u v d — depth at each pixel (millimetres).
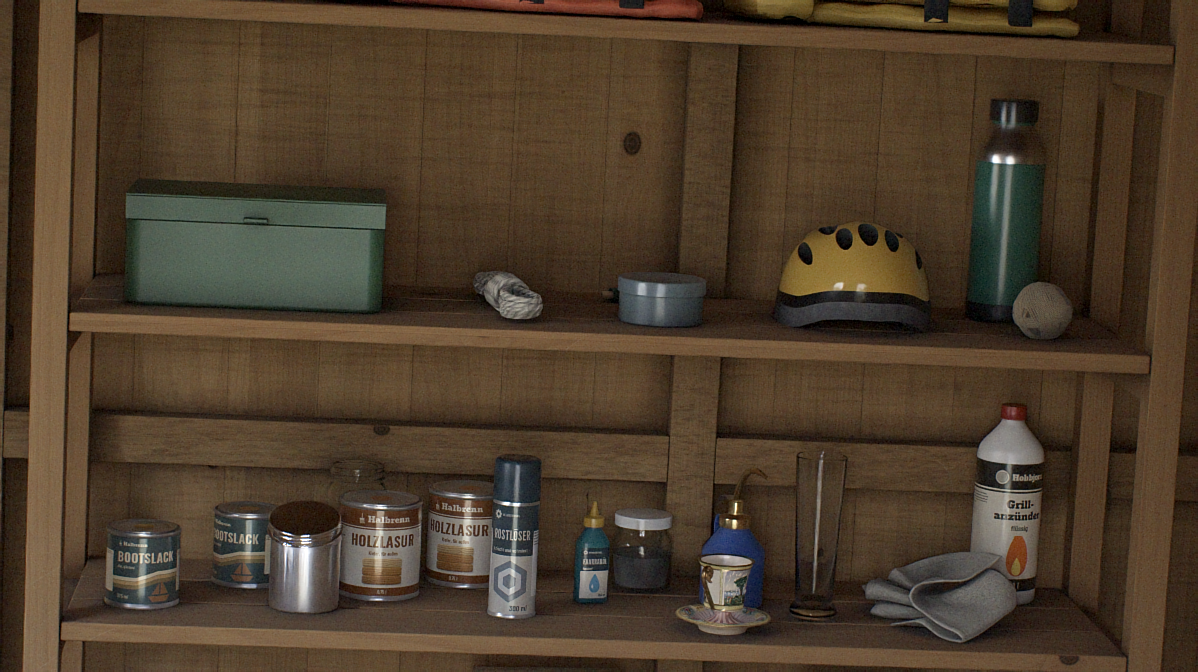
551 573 3865
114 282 3702
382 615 3596
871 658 3559
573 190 3855
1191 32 3477
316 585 3580
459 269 3861
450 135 3835
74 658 3813
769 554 3943
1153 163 3905
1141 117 3894
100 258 3826
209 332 3449
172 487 3873
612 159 3854
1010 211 3722
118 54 3791
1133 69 3693
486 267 3863
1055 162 3895
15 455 3813
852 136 3872
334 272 3526
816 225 3885
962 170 3887
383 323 3472
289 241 3517
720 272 3843
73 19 3385
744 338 3501
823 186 3879
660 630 3593
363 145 3828
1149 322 3548
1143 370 3533
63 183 3411
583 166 3852
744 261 3884
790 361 3908
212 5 3396
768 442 3879
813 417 3921
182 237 3508
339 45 3808
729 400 3909
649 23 3434
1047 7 3514
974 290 3757
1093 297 3839
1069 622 3742
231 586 3698
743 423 3914
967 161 3886
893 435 3931
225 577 3702
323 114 3820
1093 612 3899
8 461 3854
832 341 3514
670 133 3855
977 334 3638
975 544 3825
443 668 3934
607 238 3868
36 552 3469
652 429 3908
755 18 3532
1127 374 3663
